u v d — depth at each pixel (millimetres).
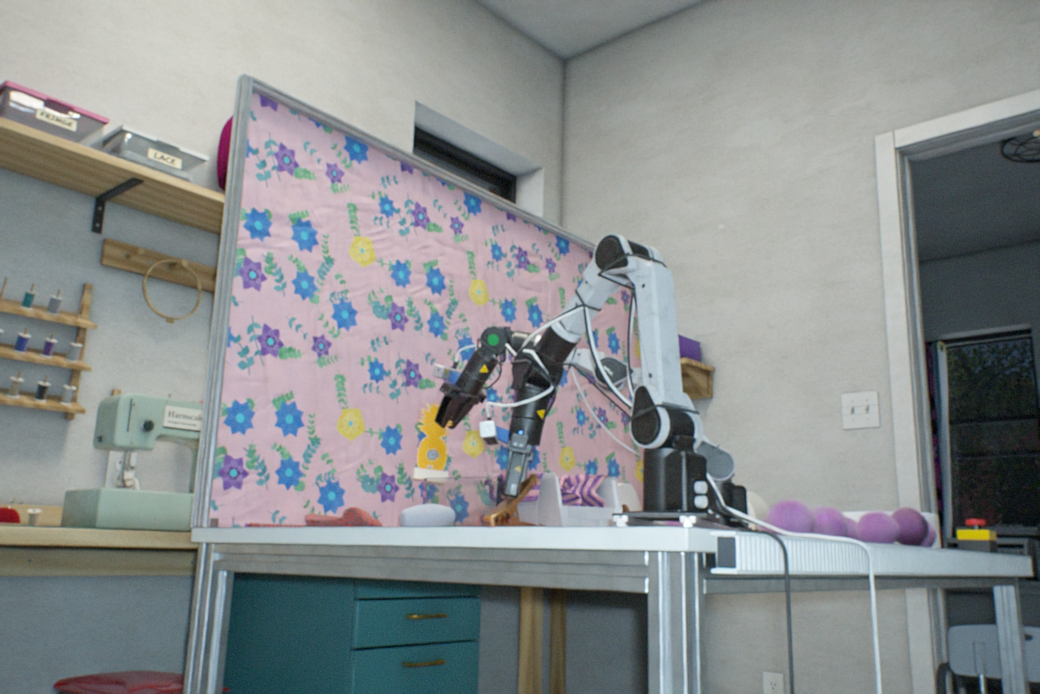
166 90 2516
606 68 3840
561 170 3894
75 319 2190
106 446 1890
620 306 2713
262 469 1670
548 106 3881
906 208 2916
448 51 3434
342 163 1916
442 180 2150
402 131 3193
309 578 2210
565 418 2426
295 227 1798
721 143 3382
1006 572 1895
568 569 1059
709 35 3513
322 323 1821
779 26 3310
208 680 1490
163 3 2545
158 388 2386
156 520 1870
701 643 962
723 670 2992
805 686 2805
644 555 986
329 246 1860
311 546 1351
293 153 1817
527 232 2396
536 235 2425
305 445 1752
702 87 3489
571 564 1058
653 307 1316
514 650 3288
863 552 1263
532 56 3839
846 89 3087
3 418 2095
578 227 3778
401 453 1945
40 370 2169
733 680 2963
